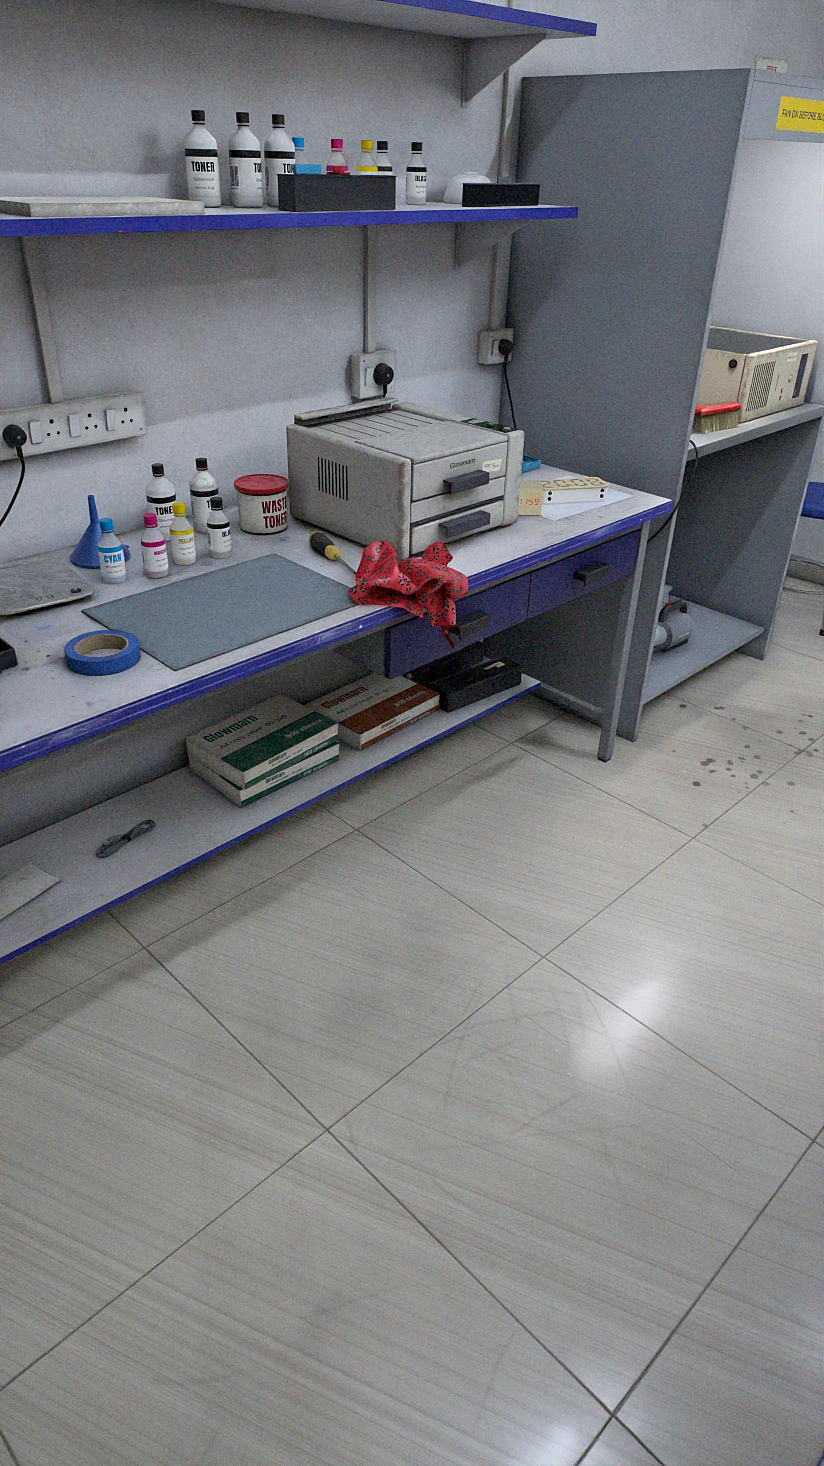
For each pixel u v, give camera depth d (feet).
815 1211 4.997
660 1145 5.311
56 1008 6.048
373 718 7.905
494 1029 5.989
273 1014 6.051
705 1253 4.791
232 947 6.551
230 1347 4.360
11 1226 4.822
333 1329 4.438
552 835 7.726
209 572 5.859
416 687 8.384
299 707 7.695
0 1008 6.039
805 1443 4.088
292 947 6.564
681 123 6.641
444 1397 4.206
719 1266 4.737
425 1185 5.071
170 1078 5.614
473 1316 4.503
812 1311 4.560
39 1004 6.075
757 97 6.376
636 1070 5.745
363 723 7.831
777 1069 5.777
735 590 10.462
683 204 6.832
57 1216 4.873
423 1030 5.970
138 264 5.828
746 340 9.249
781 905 7.059
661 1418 4.156
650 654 8.513
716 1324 4.498
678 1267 4.727
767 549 10.020
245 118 5.574
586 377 7.926
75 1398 4.168
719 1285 4.655
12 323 5.445
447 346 7.947
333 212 5.603
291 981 6.295
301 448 6.389
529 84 7.358
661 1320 4.509
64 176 5.335
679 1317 4.522
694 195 6.753
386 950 6.562
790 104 6.681
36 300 5.448
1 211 4.764
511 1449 4.043
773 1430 4.127
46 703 4.454
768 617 10.292
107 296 5.770
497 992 6.258
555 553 6.514
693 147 6.640
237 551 6.205
